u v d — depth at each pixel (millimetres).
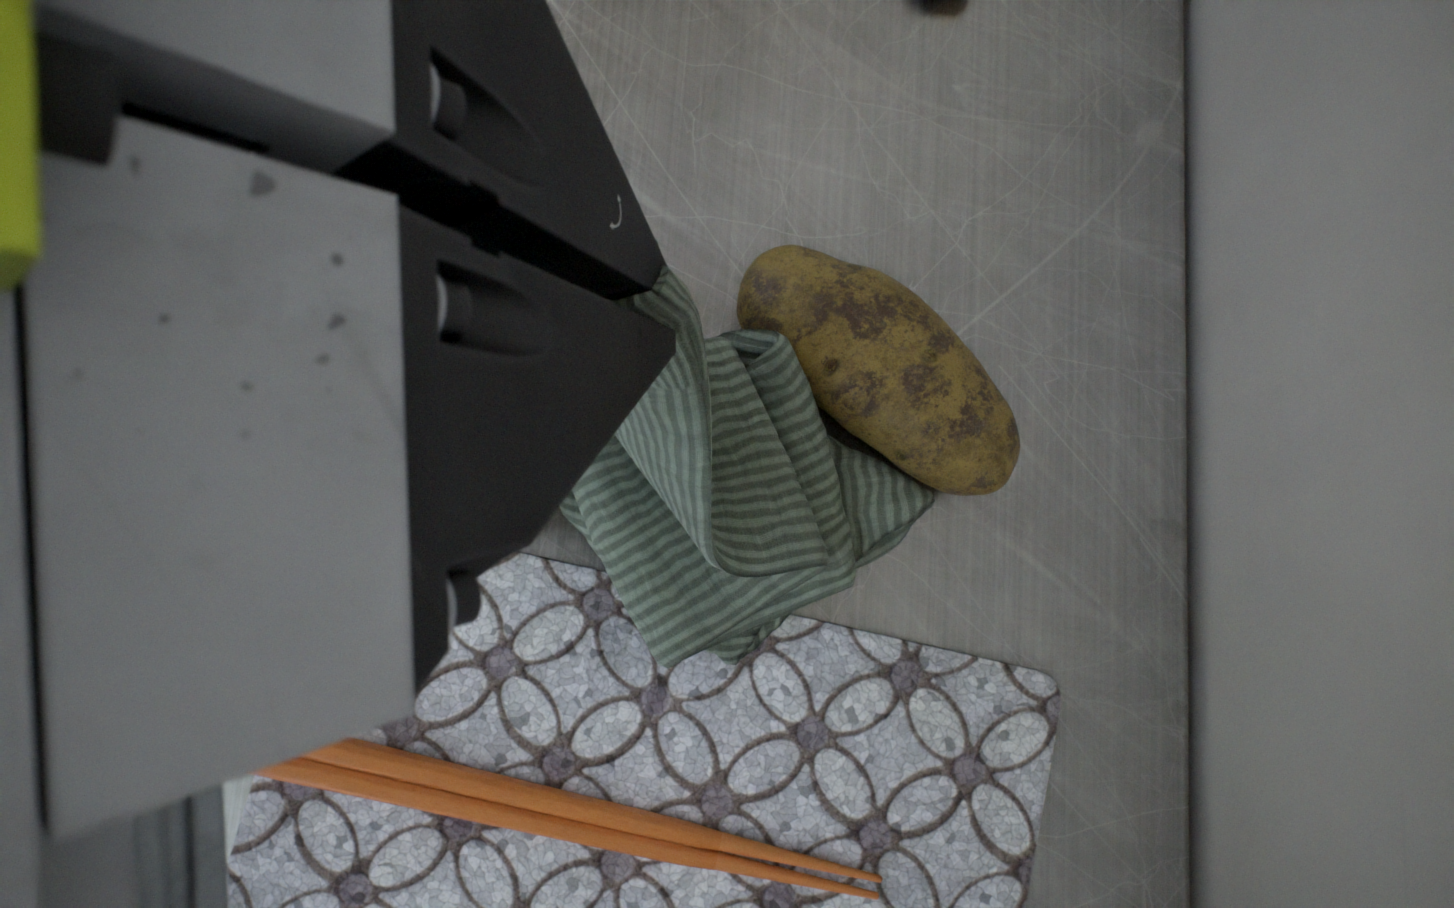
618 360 90
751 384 182
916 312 182
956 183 218
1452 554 140
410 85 53
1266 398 191
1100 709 200
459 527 58
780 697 197
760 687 197
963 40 224
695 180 217
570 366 77
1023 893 192
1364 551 159
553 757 194
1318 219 178
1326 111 178
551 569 200
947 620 203
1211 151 220
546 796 187
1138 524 207
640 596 180
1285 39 193
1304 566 175
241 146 53
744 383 182
